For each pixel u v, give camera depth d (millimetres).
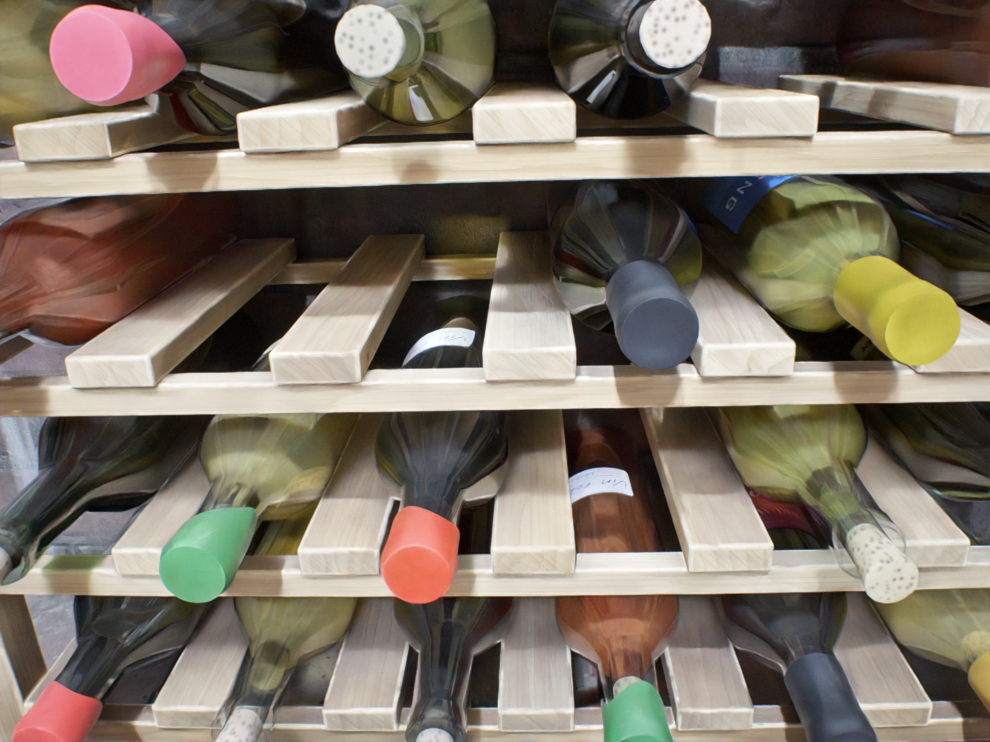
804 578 411
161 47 293
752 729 448
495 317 410
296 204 608
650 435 531
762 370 366
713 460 483
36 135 338
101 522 718
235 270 522
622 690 403
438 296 632
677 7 254
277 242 597
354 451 510
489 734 455
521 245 560
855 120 552
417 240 586
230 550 356
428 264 599
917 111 357
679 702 445
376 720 449
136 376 377
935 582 409
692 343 305
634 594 418
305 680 612
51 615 692
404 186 602
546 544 407
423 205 605
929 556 399
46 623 682
